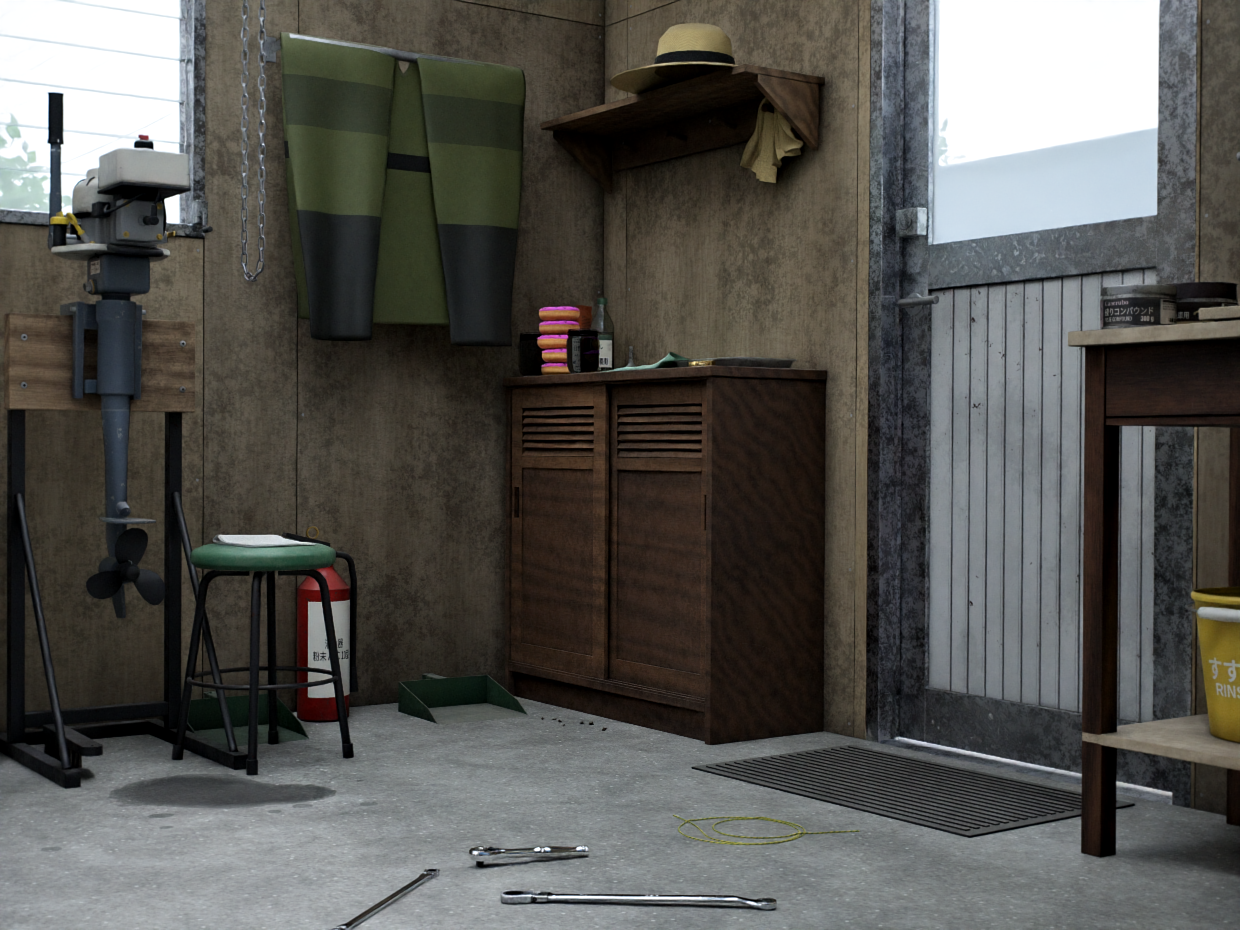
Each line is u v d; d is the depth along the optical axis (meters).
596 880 2.560
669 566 3.900
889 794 3.170
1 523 3.745
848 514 3.849
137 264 3.487
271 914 2.365
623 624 4.053
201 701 3.872
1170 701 3.198
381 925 2.313
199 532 4.007
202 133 3.994
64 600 3.826
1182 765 3.109
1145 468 3.258
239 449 4.062
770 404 3.814
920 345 3.739
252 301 4.077
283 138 4.118
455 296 4.208
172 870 2.606
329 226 4.026
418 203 4.198
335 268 4.037
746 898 2.419
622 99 4.166
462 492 4.415
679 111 4.230
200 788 3.229
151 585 3.499
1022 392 3.508
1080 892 2.506
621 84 4.028
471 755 3.590
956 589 3.665
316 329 3.976
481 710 4.183
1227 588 2.813
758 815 3.019
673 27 3.938
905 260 3.777
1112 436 2.725
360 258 4.045
